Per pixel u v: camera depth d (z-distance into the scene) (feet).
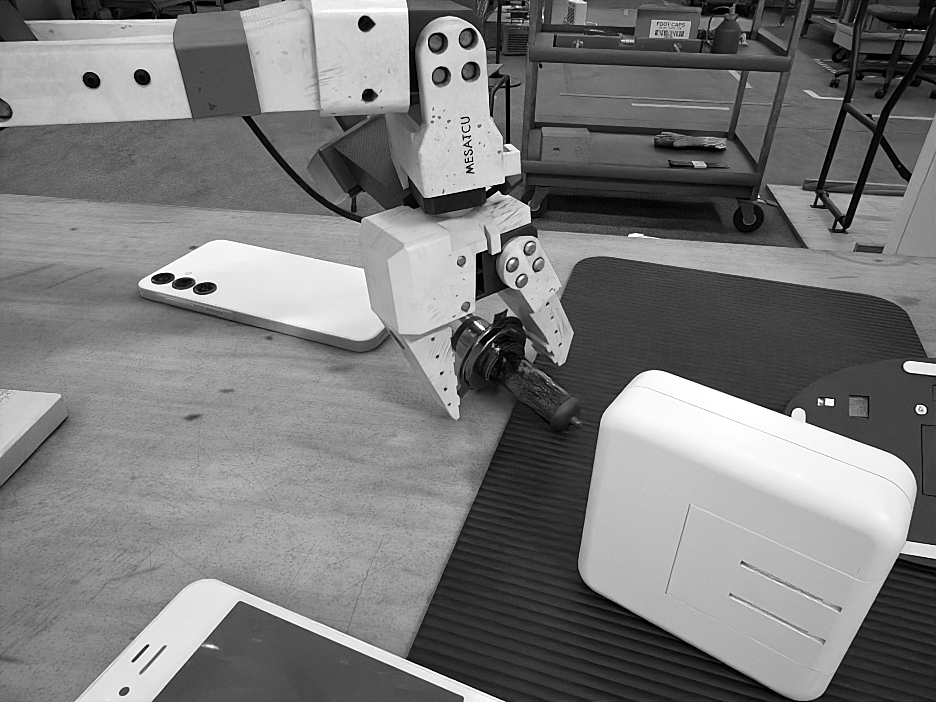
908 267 1.536
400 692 0.642
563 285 1.434
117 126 10.894
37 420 0.970
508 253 0.881
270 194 8.449
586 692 0.677
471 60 0.708
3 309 1.312
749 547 0.606
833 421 0.871
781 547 0.586
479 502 0.891
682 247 1.607
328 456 0.977
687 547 0.649
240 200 8.261
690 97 13.267
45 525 0.860
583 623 0.742
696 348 1.214
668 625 0.712
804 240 7.379
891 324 1.297
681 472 0.614
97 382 1.118
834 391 0.881
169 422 1.035
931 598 0.777
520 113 12.009
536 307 0.954
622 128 8.642
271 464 0.961
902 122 11.920
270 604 0.728
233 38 0.635
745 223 7.621
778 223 7.927
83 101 0.624
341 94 0.684
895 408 0.856
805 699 0.650
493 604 0.760
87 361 1.169
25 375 1.131
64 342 1.218
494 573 0.796
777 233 7.678
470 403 1.087
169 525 0.864
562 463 0.956
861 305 1.359
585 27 8.074
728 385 1.121
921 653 0.718
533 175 7.531
